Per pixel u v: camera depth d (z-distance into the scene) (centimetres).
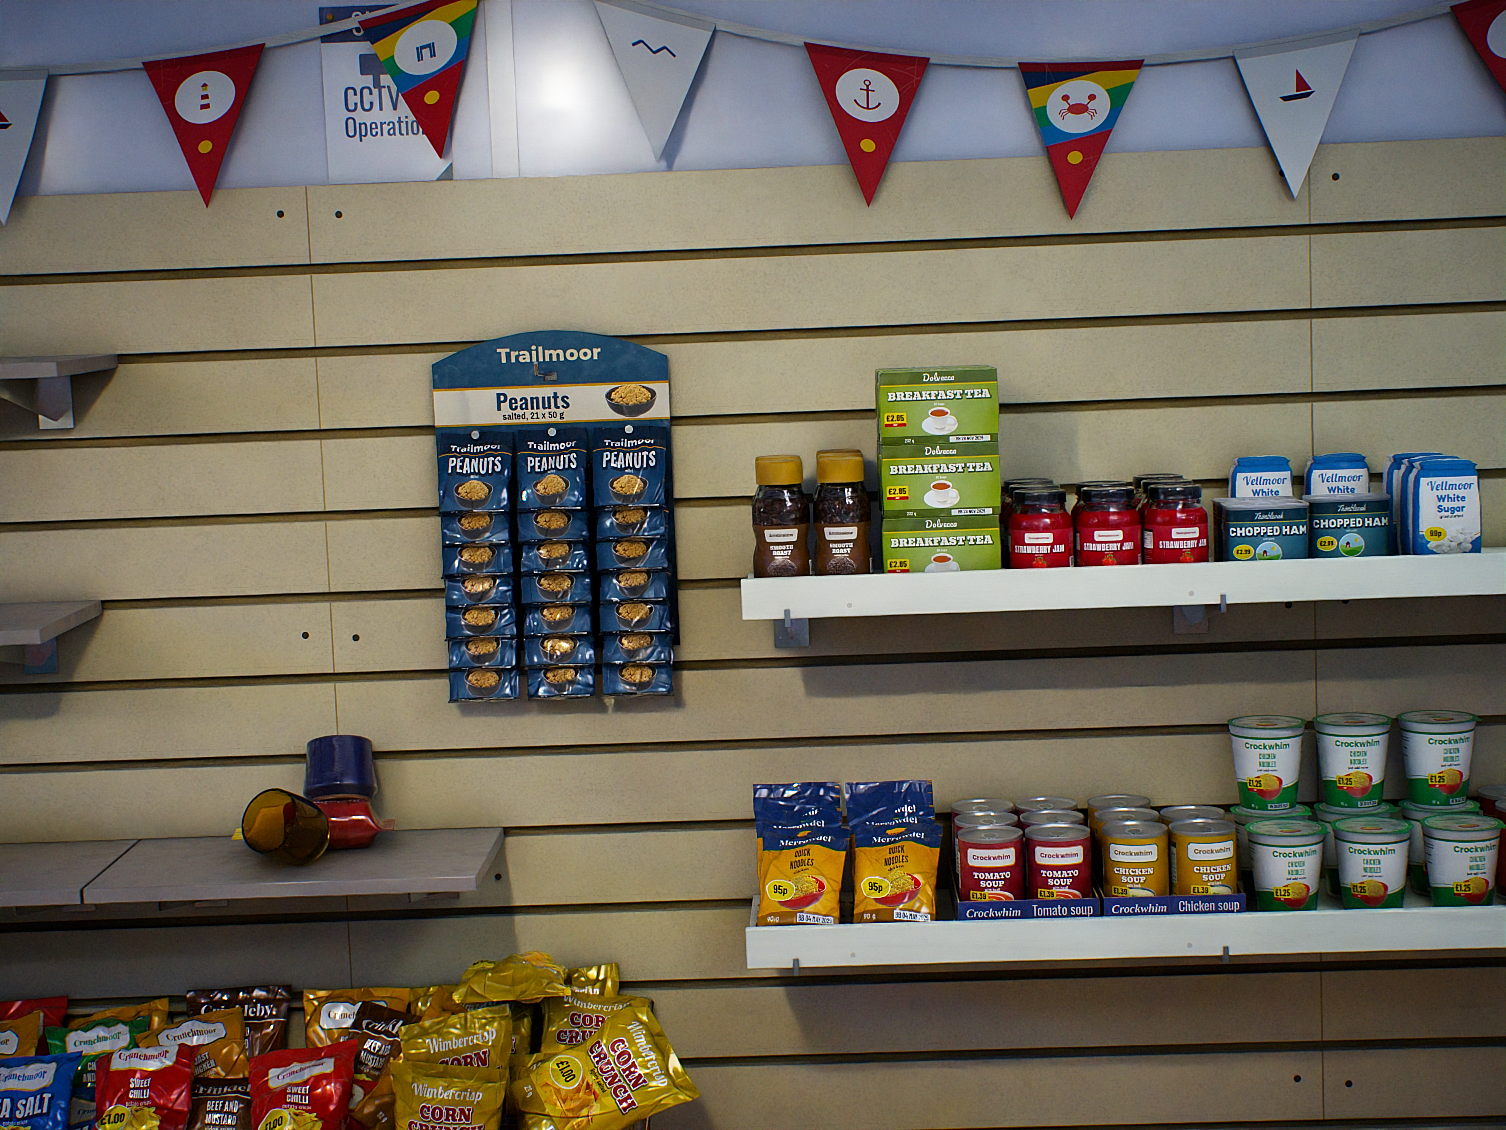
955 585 277.1
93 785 308.4
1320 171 295.9
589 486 301.7
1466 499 276.7
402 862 290.5
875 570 300.3
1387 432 299.0
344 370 301.9
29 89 299.1
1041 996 307.8
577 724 305.8
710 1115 310.6
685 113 299.2
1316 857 283.1
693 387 300.9
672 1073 286.6
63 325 302.3
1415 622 301.4
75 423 303.5
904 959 281.9
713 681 304.7
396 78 296.5
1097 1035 308.1
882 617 303.2
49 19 300.2
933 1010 308.4
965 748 304.7
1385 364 298.2
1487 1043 308.1
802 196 298.0
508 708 305.8
